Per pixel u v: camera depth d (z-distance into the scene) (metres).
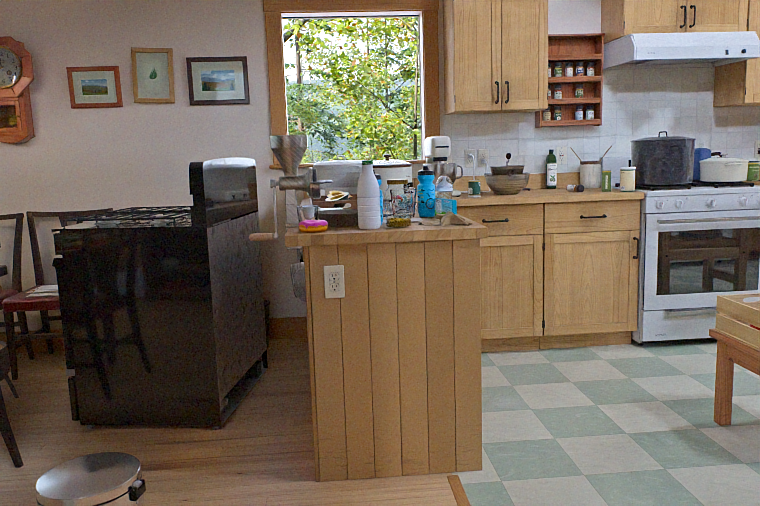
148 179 3.988
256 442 2.689
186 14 3.864
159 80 3.888
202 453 2.605
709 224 3.645
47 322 3.957
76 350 2.827
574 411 2.897
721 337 2.632
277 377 3.469
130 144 3.948
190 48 3.895
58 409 3.120
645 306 3.686
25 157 3.908
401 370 2.308
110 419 2.863
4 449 2.701
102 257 2.749
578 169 4.199
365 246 2.230
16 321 4.049
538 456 2.487
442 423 2.351
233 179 3.033
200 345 2.768
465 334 2.308
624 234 3.668
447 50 3.890
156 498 2.271
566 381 3.269
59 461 2.576
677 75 4.162
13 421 2.992
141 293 2.757
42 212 3.906
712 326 3.743
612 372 3.377
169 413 2.831
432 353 2.308
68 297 2.793
